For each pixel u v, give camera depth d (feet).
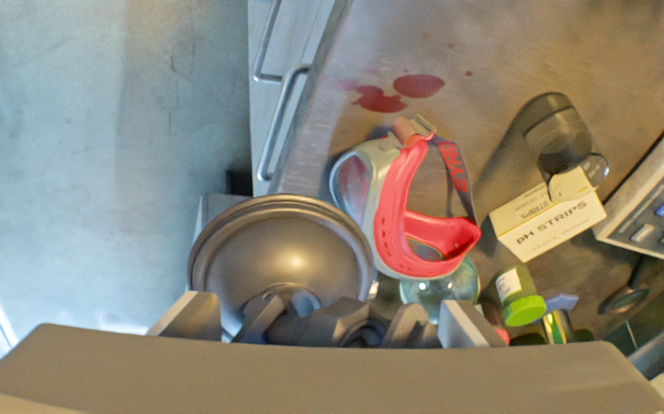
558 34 1.148
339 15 1.069
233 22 4.262
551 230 1.625
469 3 1.060
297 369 0.223
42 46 4.012
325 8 1.665
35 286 6.818
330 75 1.165
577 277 2.169
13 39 3.871
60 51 4.101
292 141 1.333
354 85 1.195
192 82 4.671
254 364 0.224
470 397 0.202
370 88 1.208
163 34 4.218
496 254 1.882
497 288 1.990
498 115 1.335
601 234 1.721
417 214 1.577
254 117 2.705
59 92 4.434
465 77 1.222
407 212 1.569
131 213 5.922
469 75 1.216
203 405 0.189
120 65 4.367
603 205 1.753
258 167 1.756
